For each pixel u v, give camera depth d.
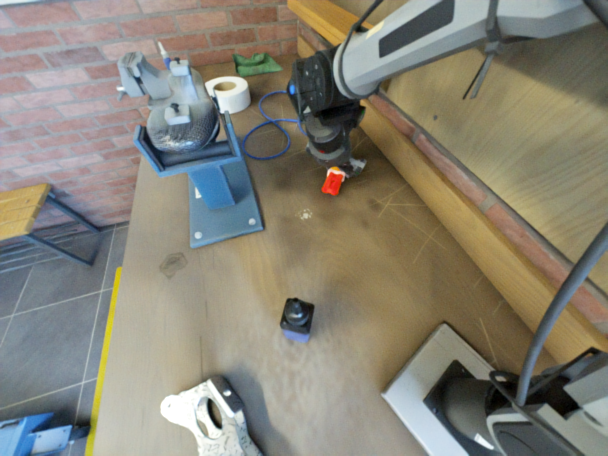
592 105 0.209
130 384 0.299
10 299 1.265
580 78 0.212
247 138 0.625
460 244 0.417
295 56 0.986
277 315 0.349
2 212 1.071
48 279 1.335
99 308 1.233
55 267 1.381
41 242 1.112
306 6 0.528
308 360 0.314
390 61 0.158
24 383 1.032
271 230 0.443
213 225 0.437
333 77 0.225
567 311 0.281
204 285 0.379
